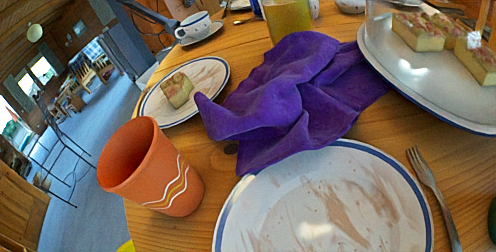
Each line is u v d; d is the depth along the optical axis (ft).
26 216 3.431
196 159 0.768
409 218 0.345
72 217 3.886
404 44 0.648
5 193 2.763
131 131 0.557
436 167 0.412
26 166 9.159
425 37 0.524
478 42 0.362
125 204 0.723
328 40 0.782
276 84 0.659
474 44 0.380
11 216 2.717
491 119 0.280
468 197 0.292
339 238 0.409
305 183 0.544
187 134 0.883
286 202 0.526
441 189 0.364
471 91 0.376
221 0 9.837
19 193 3.440
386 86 0.676
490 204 0.216
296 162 0.577
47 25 10.058
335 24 1.153
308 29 0.903
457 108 0.378
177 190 0.515
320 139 0.563
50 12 8.375
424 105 0.434
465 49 0.408
